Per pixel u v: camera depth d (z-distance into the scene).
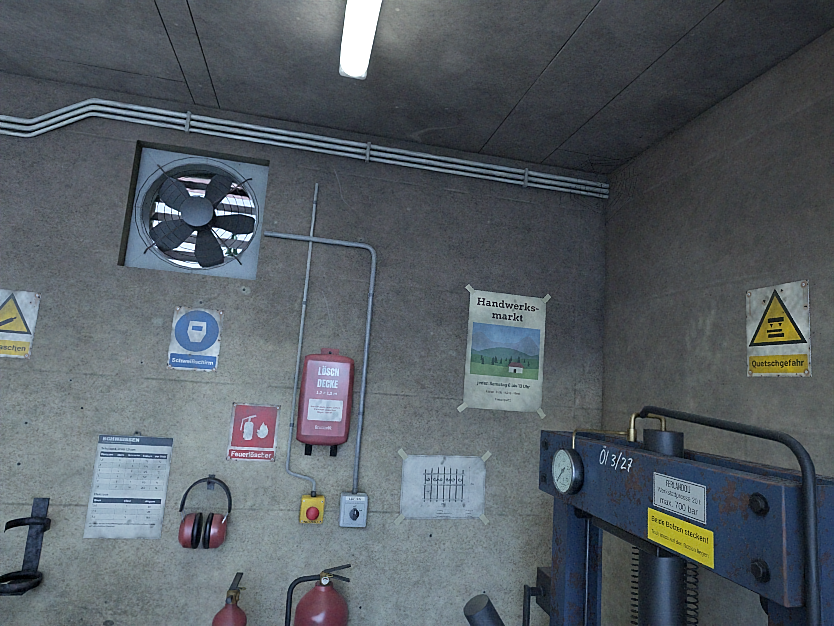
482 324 1.872
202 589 1.575
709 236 1.493
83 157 1.652
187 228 1.790
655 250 1.723
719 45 1.270
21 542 1.490
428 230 1.873
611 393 1.883
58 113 1.636
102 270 1.624
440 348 1.828
